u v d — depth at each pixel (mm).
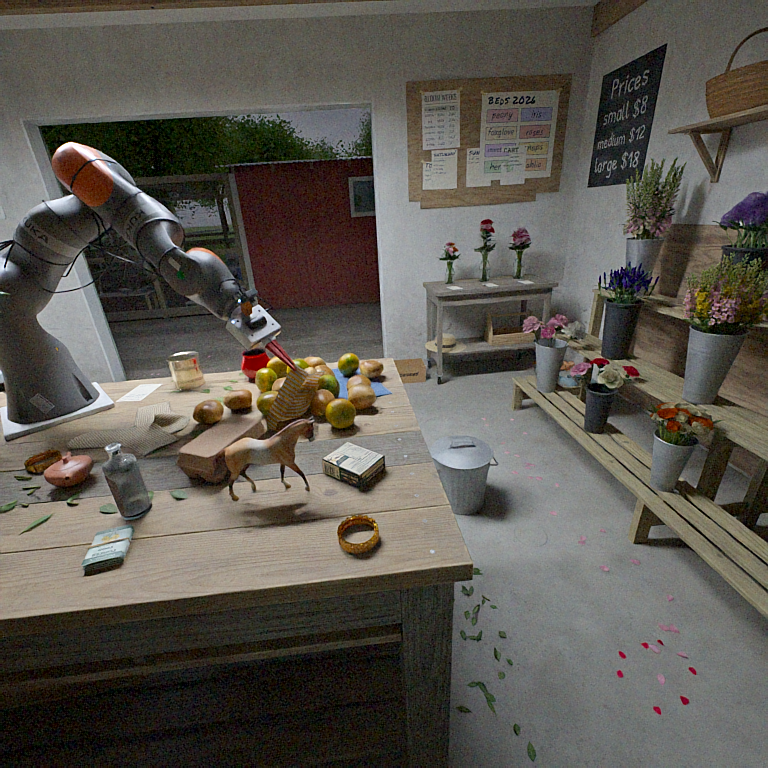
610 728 1158
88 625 609
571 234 3517
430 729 817
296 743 1023
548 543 1796
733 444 1583
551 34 2953
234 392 1164
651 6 2454
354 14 2798
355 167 6037
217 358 4548
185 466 857
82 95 2856
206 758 1006
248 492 829
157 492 848
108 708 1125
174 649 656
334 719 1066
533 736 1152
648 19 2485
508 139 3195
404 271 3556
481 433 2697
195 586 622
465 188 3314
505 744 1139
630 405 2925
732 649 1335
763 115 1753
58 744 1061
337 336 5066
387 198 3304
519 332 3669
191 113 2980
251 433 940
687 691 1231
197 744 1034
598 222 3139
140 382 1459
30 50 2733
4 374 1145
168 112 2935
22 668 643
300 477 865
